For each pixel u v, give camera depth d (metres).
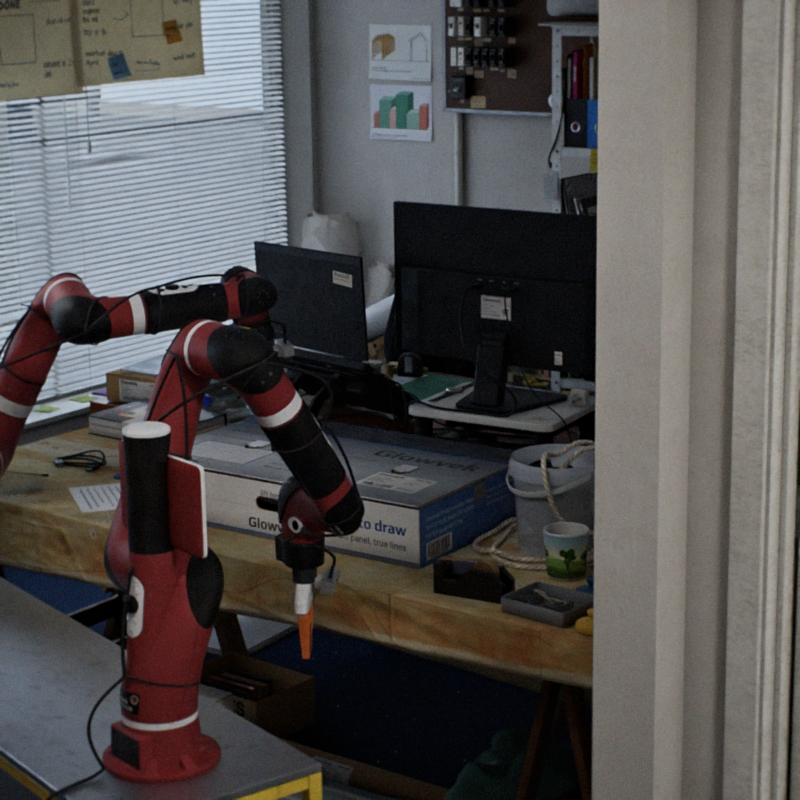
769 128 2.941
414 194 7.368
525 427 4.511
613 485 3.138
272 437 3.437
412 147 7.331
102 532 4.169
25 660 3.846
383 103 7.371
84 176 6.518
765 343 3.016
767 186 2.962
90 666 3.808
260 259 5.008
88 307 3.993
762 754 3.184
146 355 6.877
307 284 4.893
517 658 3.544
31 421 6.510
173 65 6.694
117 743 3.339
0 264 6.279
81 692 3.677
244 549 3.997
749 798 3.198
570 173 6.926
